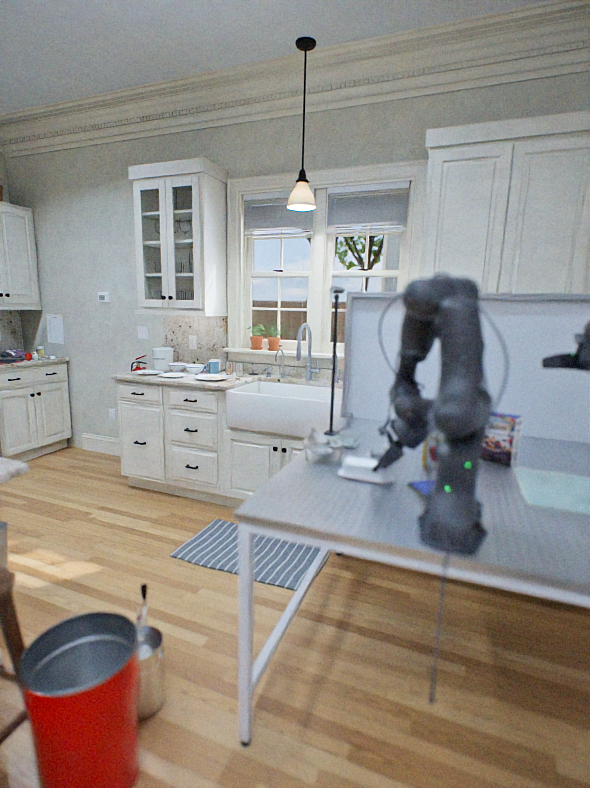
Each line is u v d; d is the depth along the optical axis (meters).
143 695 1.522
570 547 1.145
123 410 3.320
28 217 4.048
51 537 2.739
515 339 2.114
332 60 2.780
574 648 1.927
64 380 4.276
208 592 2.247
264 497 1.404
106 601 2.161
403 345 1.340
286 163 3.154
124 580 2.329
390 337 2.321
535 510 1.356
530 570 1.038
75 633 1.383
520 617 2.116
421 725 1.552
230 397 2.918
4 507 3.123
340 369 3.269
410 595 2.261
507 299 2.096
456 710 1.614
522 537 1.190
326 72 2.854
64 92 3.313
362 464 1.551
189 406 3.088
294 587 2.288
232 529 2.870
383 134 2.881
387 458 1.447
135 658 1.272
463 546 1.112
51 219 4.065
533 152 2.313
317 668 1.788
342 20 2.414
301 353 3.277
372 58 2.729
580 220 2.288
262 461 2.939
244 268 3.463
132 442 3.342
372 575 2.424
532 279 2.413
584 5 2.238
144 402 3.238
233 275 3.451
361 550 1.186
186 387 3.092
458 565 1.088
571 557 1.098
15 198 4.187
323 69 2.853
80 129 3.703
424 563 1.129
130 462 3.385
